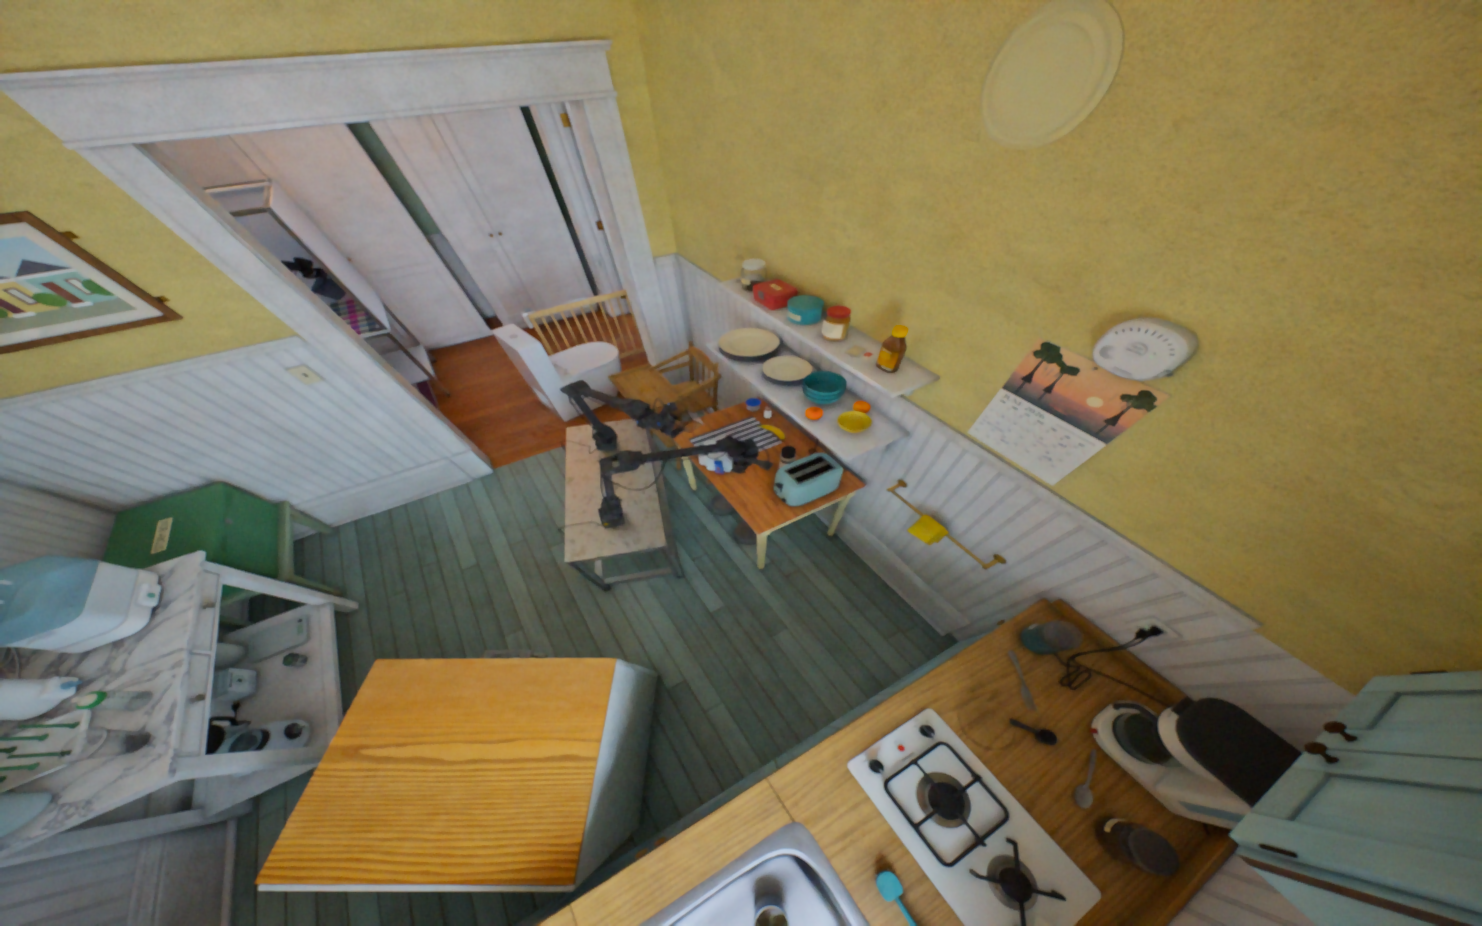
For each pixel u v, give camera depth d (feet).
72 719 4.219
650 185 6.621
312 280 10.059
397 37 4.399
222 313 5.469
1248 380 2.454
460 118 9.359
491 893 5.198
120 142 4.081
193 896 4.961
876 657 6.953
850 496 6.888
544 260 12.474
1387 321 1.963
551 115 9.614
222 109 4.209
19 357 4.945
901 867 3.356
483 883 3.605
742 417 7.625
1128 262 2.603
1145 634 3.901
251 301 5.508
